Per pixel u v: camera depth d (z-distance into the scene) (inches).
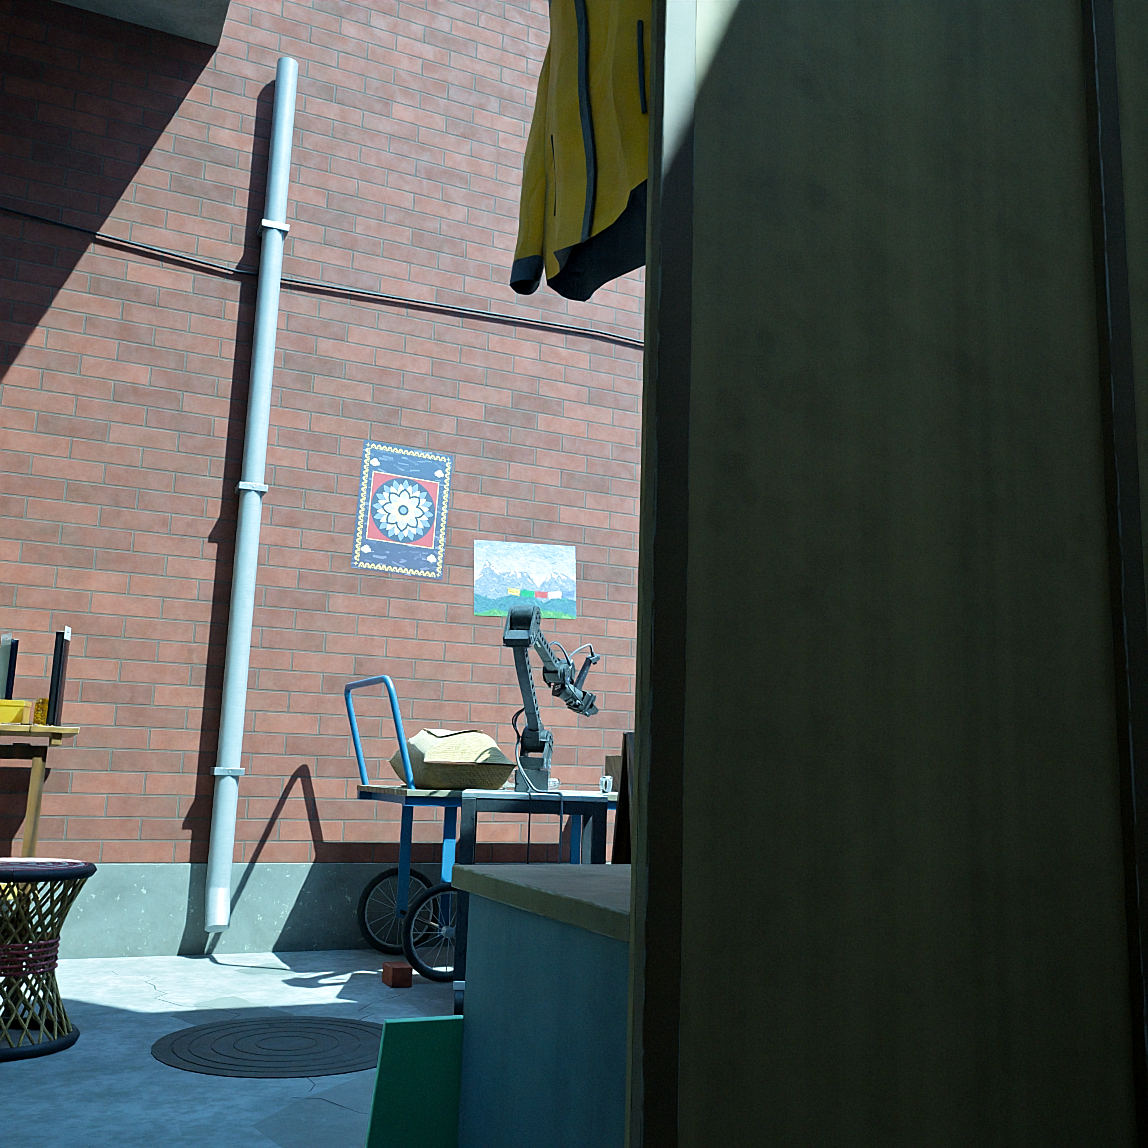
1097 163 58.86
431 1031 59.10
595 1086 45.58
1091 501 55.90
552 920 50.87
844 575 48.87
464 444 179.03
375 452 172.66
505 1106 53.47
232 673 155.66
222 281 166.63
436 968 147.75
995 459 53.59
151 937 149.81
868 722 48.28
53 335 155.76
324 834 161.37
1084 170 59.23
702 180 48.72
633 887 42.80
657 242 46.56
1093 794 53.13
